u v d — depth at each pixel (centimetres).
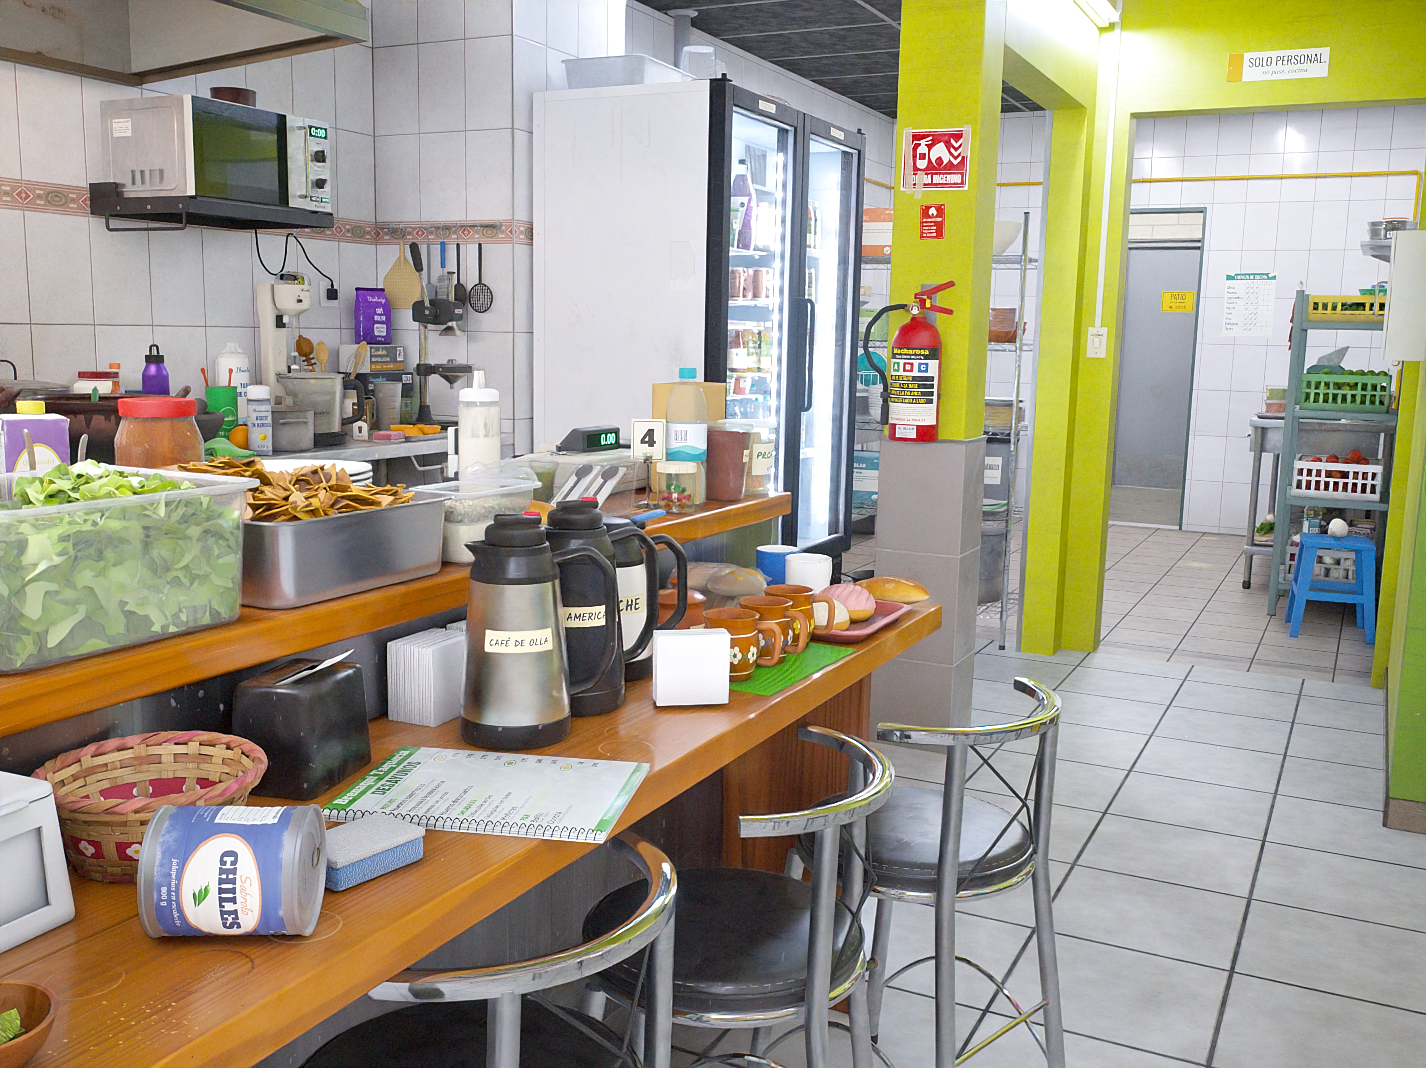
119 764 125.6
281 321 421.4
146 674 126.9
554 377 459.9
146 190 361.3
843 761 241.8
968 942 279.0
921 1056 234.6
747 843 253.3
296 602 146.9
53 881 104.8
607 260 444.3
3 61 344.0
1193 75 492.9
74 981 96.8
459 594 169.8
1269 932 286.8
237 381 402.7
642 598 182.3
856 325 538.4
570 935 208.3
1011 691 476.9
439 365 443.1
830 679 191.4
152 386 366.5
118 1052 87.6
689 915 170.2
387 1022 143.2
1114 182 510.5
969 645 412.2
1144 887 308.9
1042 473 523.0
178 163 354.9
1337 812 361.1
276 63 426.6
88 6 363.7
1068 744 416.2
